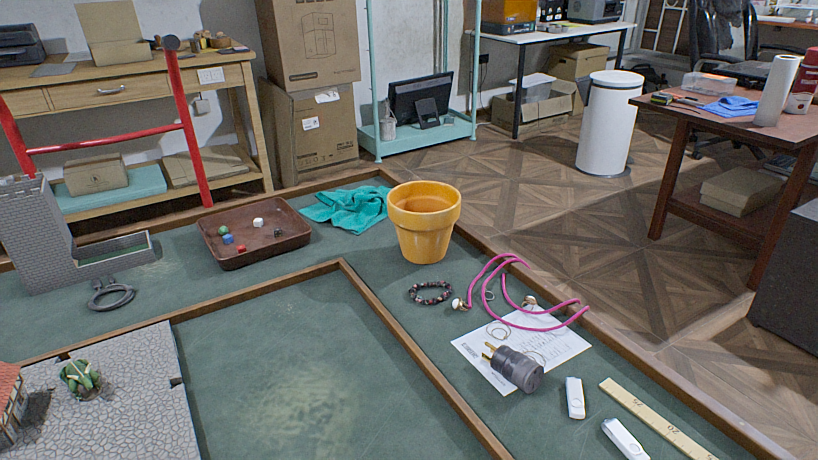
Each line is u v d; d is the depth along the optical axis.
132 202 2.488
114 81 2.228
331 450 0.605
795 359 1.710
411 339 0.743
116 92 2.251
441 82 3.528
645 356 0.698
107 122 2.817
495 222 2.597
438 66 3.789
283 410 0.659
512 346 0.752
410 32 3.545
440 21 3.630
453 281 0.900
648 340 1.808
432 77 3.479
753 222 2.068
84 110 2.735
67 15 2.521
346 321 0.812
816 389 1.595
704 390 1.603
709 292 2.042
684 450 0.588
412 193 0.985
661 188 2.283
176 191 2.589
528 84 3.744
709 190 2.167
